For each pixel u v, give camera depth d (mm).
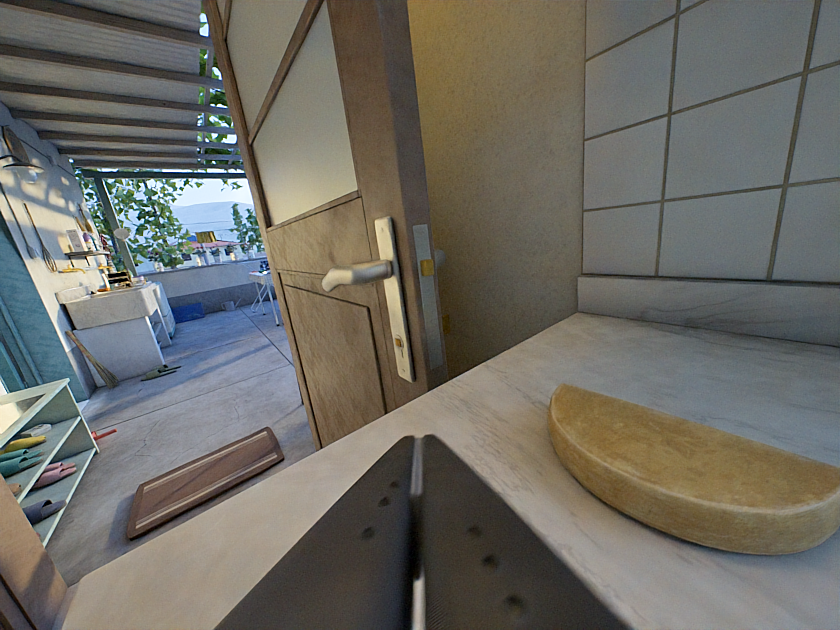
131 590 154
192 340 4048
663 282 388
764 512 127
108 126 3432
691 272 374
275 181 792
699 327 370
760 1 285
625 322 421
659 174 375
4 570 823
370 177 381
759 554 135
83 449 1748
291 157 647
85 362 2741
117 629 138
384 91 316
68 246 3181
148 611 144
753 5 288
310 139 543
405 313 394
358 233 447
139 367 2982
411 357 409
